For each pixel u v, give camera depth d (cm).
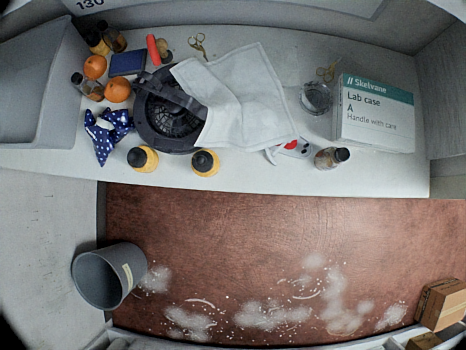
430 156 46.8
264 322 131.7
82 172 49.0
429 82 45.6
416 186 48.5
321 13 44.2
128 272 105.3
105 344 111.0
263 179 48.8
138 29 51.7
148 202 137.8
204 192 138.2
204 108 39.8
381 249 134.8
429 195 52.4
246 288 133.7
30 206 72.0
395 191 48.4
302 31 51.4
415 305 130.5
